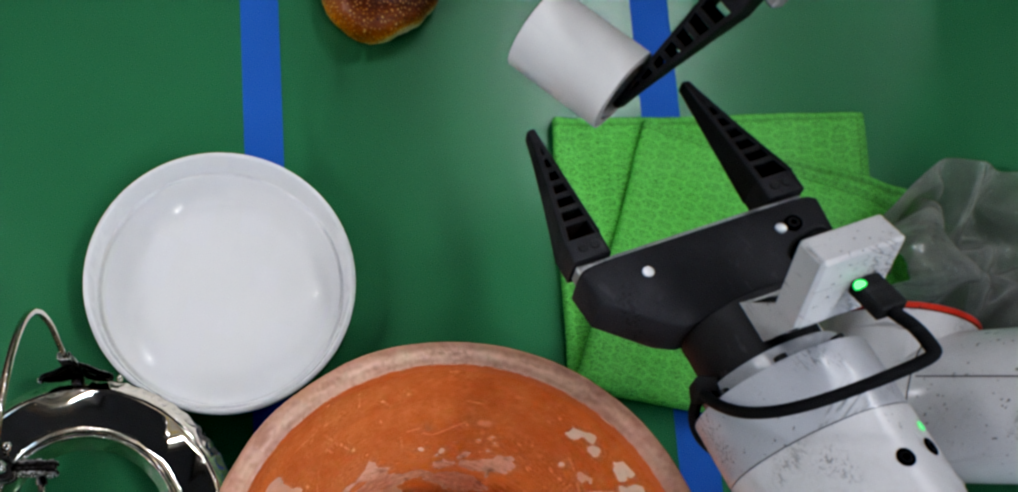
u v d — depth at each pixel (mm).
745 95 818
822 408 419
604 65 519
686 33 512
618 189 797
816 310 405
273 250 784
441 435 703
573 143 802
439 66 819
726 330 456
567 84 532
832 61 823
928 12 831
